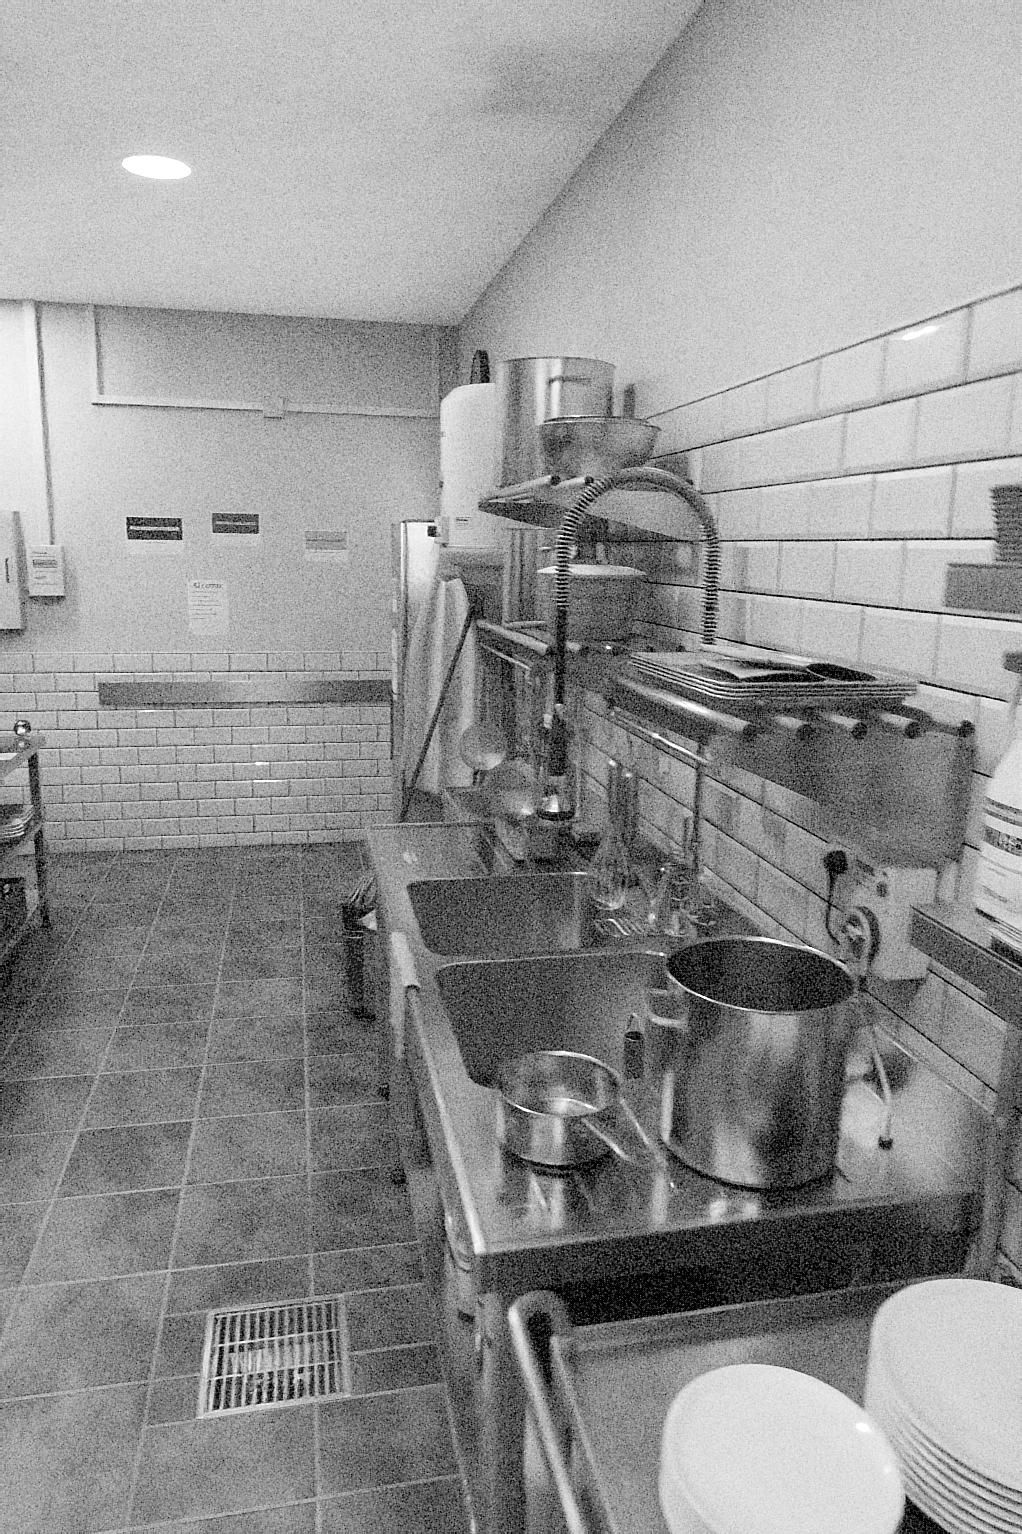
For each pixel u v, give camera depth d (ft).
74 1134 9.726
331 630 18.631
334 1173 9.199
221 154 10.208
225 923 15.208
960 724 4.267
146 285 15.489
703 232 7.313
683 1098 4.534
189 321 17.124
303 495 18.057
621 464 7.456
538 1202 4.321
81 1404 6.675
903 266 4.953
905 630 4.972
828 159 5.609
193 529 17.803
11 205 11.865
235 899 16.242
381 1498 6.056
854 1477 2.968
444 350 18.041
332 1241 8.299
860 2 5.258
